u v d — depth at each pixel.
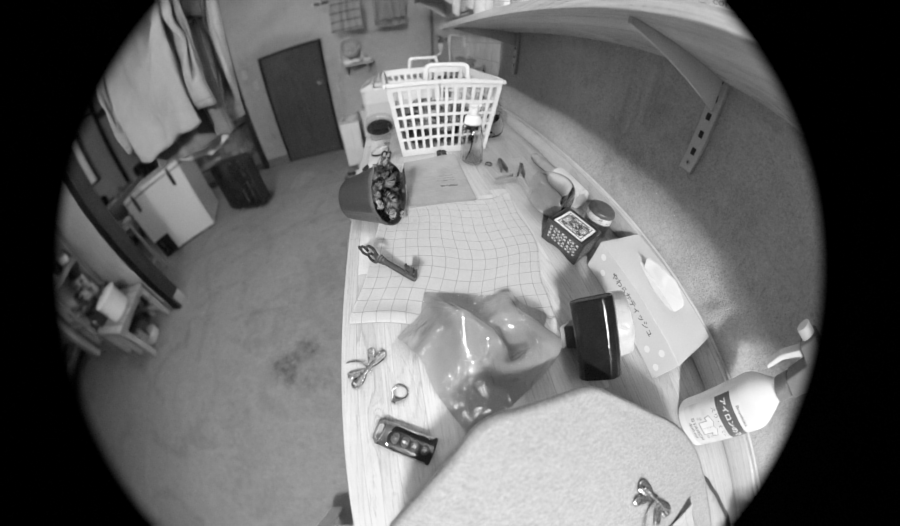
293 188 2.204
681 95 0.205
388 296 0.363
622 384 0.258
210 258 1.607
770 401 0.072
